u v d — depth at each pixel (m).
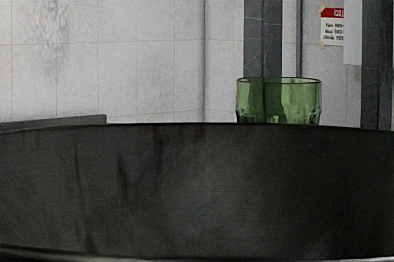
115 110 4.010
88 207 0.795
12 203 0.761
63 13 3.838
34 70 3.770
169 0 4.156
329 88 3.734
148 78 4.105
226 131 0.818
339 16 3.681
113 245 0.798
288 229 0.793
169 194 0.812
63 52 3.846
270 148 0.808
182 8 4.201
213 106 4.249
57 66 3.832
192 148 0.818
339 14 3.681
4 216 0.754
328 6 3.726
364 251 0.758
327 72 3.740
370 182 0.765
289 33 3.890
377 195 0.759
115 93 4.006
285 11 3.903
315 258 0.780
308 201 0.790
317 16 3.772
